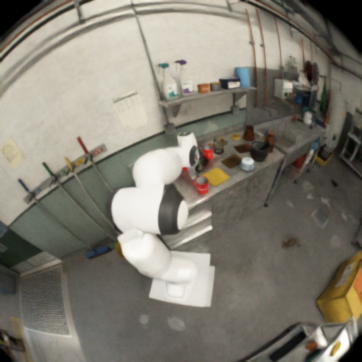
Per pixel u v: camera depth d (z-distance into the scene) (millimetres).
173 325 1056
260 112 1336
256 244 1436
